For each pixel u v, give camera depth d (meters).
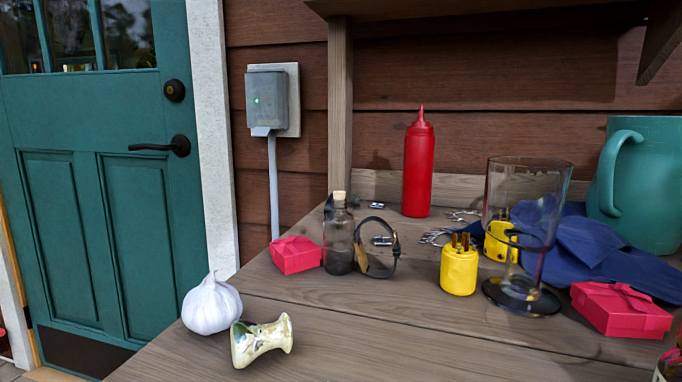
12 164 1.131
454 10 0.577
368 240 0.496
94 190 1.038
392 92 0.701
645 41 0.528
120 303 1.118
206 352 0.265
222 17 0.768
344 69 0.627
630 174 0.441
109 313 1.142
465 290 0.344
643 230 0.437
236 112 0.832
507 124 0.653
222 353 0.264
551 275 0.385
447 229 0.534
